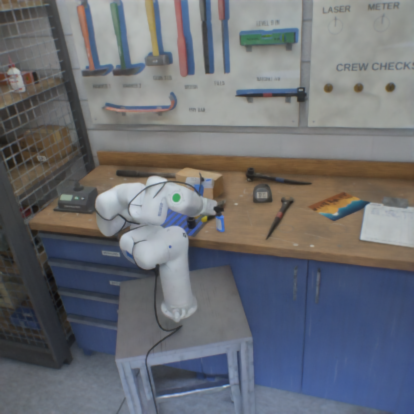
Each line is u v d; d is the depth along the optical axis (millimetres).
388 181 1823
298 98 1733
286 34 1632
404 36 1551
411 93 1641
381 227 1502
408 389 1661
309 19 1636
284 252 1459
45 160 1943
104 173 2177
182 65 1779
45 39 2026
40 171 2014
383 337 1567
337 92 1722
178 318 1312
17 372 2217
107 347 2143
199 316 1357
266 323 1714
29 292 1895
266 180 1936
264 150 1973
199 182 1299
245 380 1356
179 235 1246
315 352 1713
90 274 1893
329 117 1784
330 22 1601
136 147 2182
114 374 2151
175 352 1247
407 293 1438
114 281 1866
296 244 1464
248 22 1690
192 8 1728
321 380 1786
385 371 1650
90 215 1784
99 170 2219
